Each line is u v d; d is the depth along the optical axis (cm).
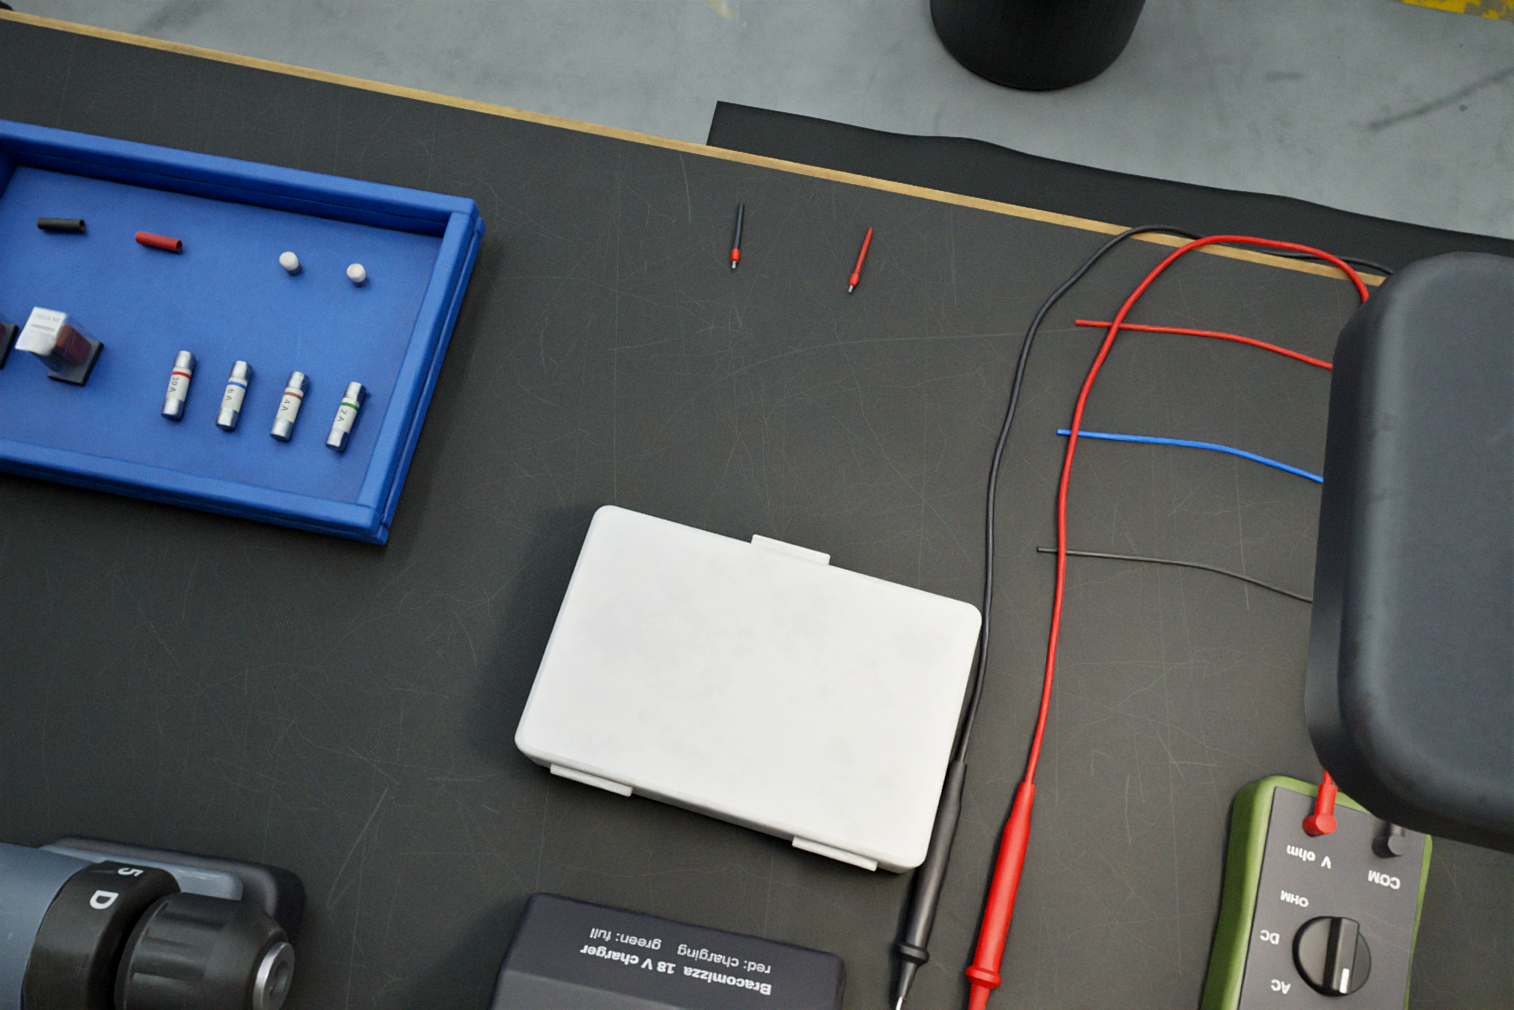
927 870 58.6
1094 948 58.5
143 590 65.0
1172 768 61.3
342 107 75.5
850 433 67.7
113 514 66.5
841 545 65.5
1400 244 170.0
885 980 58.1
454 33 184.6
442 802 61.1
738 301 70.6
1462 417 21.9
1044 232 72.0
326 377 67.6
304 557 65.5
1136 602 64.3
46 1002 38.2
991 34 171.4
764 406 68.3
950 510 66.1
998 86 180.4
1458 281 22.9
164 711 62.8
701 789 56.8
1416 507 21.3
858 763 57.1
